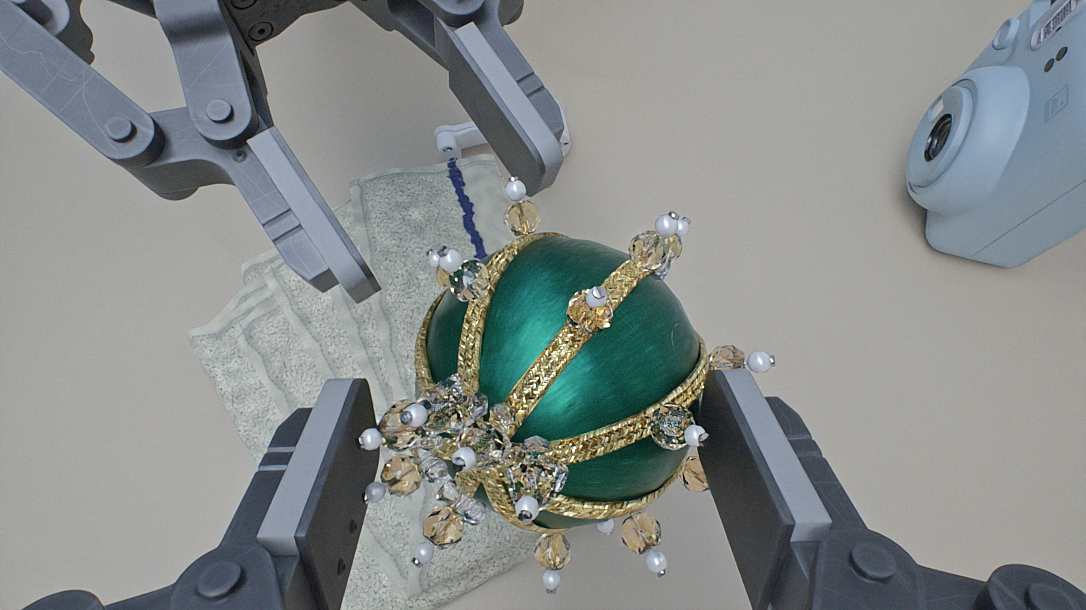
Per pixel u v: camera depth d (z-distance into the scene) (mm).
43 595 277
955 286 319
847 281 322
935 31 384
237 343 308
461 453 89
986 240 295
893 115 361
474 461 90
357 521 104
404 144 365
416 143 365
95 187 361
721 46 385
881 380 301
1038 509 277
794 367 305
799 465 89
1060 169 242
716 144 357
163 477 296
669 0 401
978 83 272
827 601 70
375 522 264
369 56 392
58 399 312
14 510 292
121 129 117
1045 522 274
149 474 296
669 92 373
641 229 338
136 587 277
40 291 336
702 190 346
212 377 300
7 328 328
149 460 299
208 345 306
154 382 314
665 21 394
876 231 332
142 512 290
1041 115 247
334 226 121
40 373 318
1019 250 294
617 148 358
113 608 75
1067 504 277
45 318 330
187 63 123
